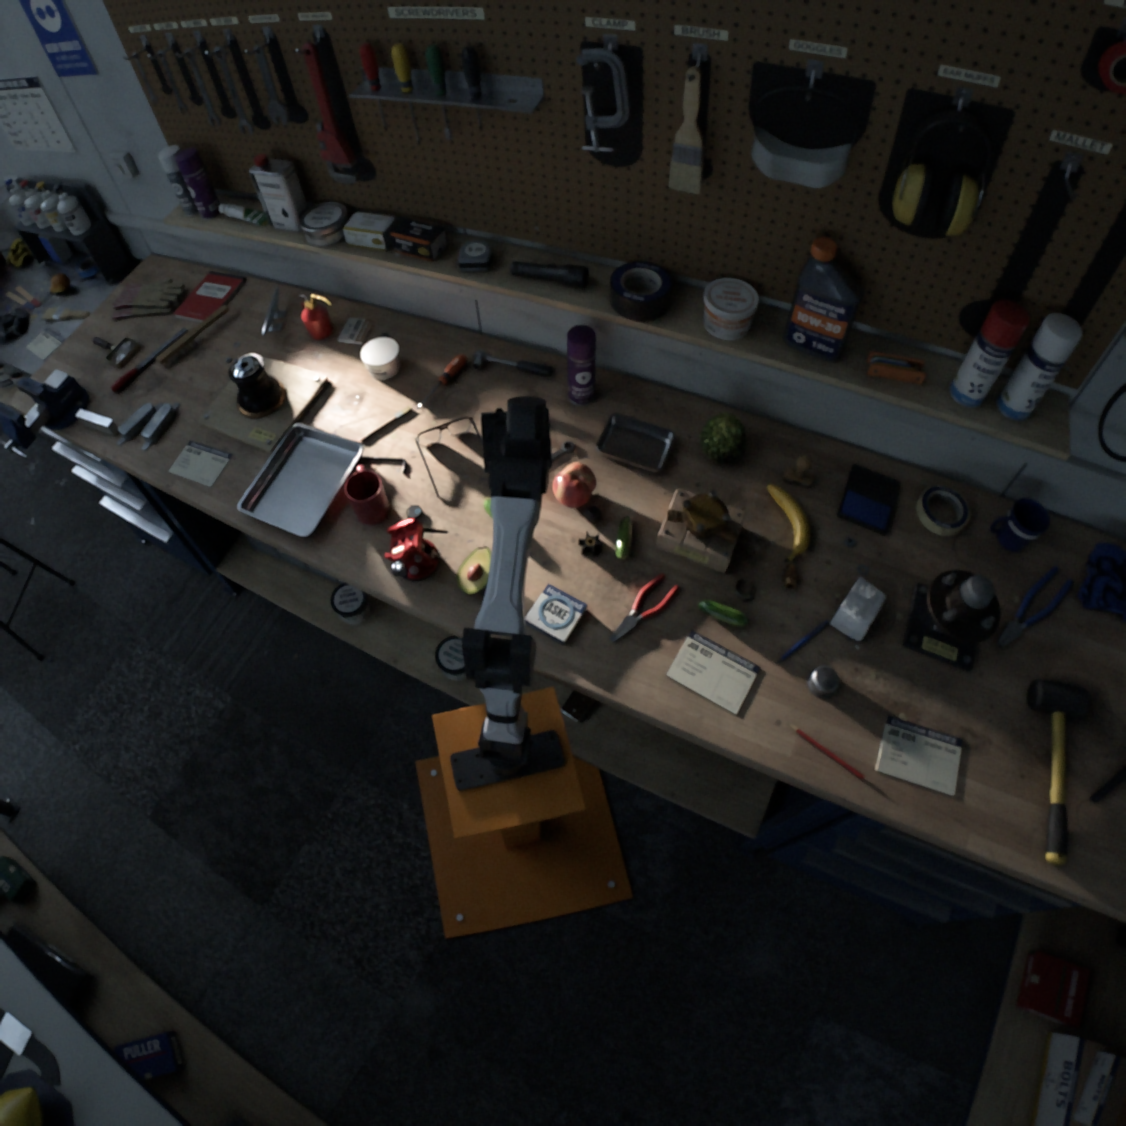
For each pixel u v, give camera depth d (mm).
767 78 943
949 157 845
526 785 1188
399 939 1794
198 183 1867
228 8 1435
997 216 854
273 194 1731
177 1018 1537
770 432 1462
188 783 2236
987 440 1132
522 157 1347
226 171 1905
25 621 2808
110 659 2601
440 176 1509
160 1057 1443
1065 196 763
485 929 1744
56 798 2302
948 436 1188
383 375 1836
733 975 1500
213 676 2458
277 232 1827
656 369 1605
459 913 1789
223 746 2289
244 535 2544
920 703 1044
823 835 1246
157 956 1902
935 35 741
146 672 2531
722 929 1579
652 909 1666
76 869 2127
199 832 2124
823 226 1067
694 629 1262
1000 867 854
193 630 2592
